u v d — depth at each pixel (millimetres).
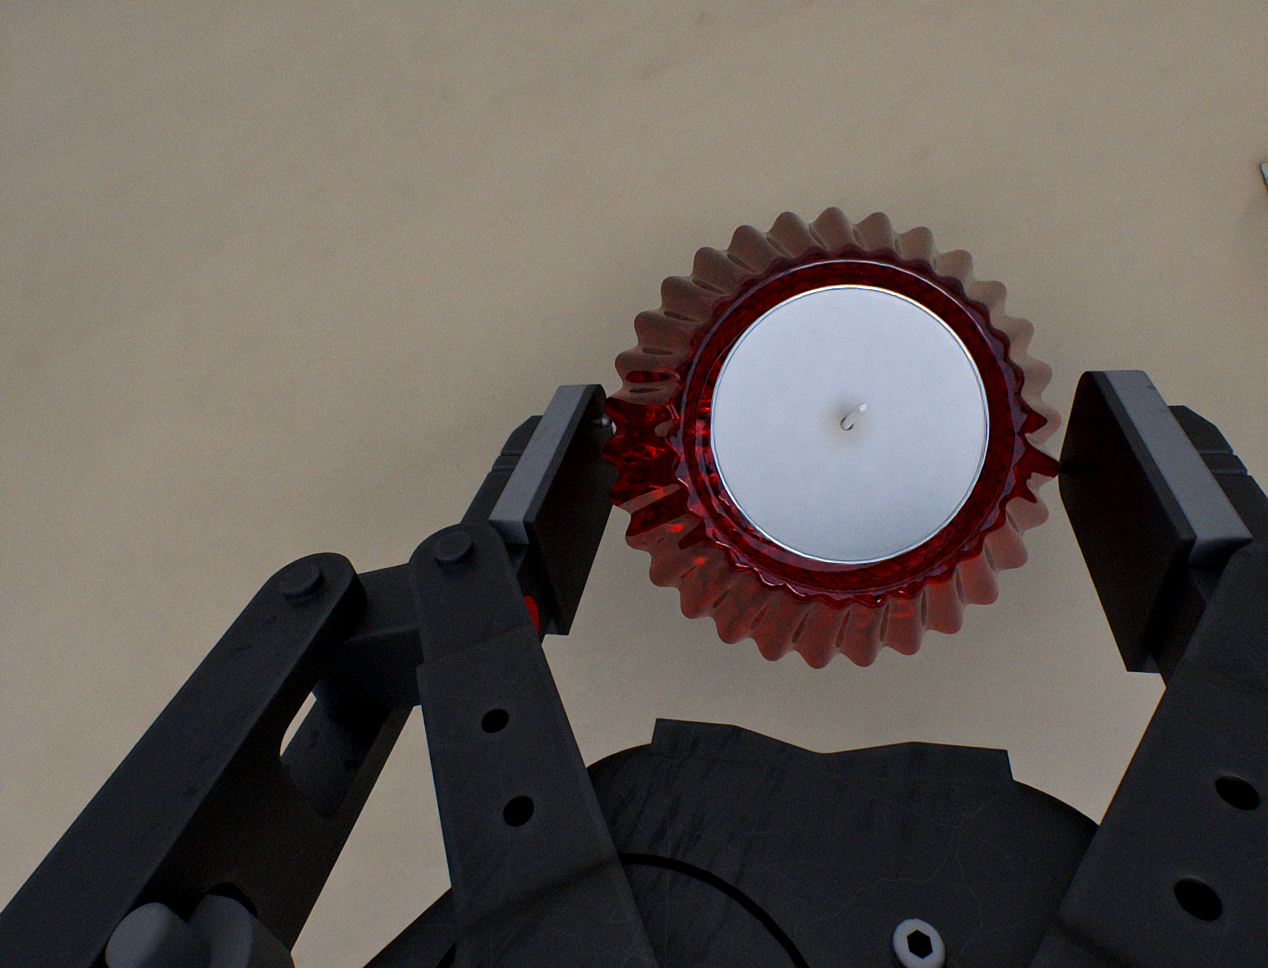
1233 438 162
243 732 73
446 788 59
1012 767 167
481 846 55
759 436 102
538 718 63
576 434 111
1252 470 160
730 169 205
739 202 203
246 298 253
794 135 200
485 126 232
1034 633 169
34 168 295
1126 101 176
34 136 298
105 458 264
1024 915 52
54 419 274
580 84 223
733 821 60
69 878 64
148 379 262
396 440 227
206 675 80
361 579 97
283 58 261
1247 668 63
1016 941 50
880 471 100
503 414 217
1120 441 92
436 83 239
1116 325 171
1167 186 171
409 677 94
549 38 228
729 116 207
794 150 200
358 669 91
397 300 234
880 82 195
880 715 176
